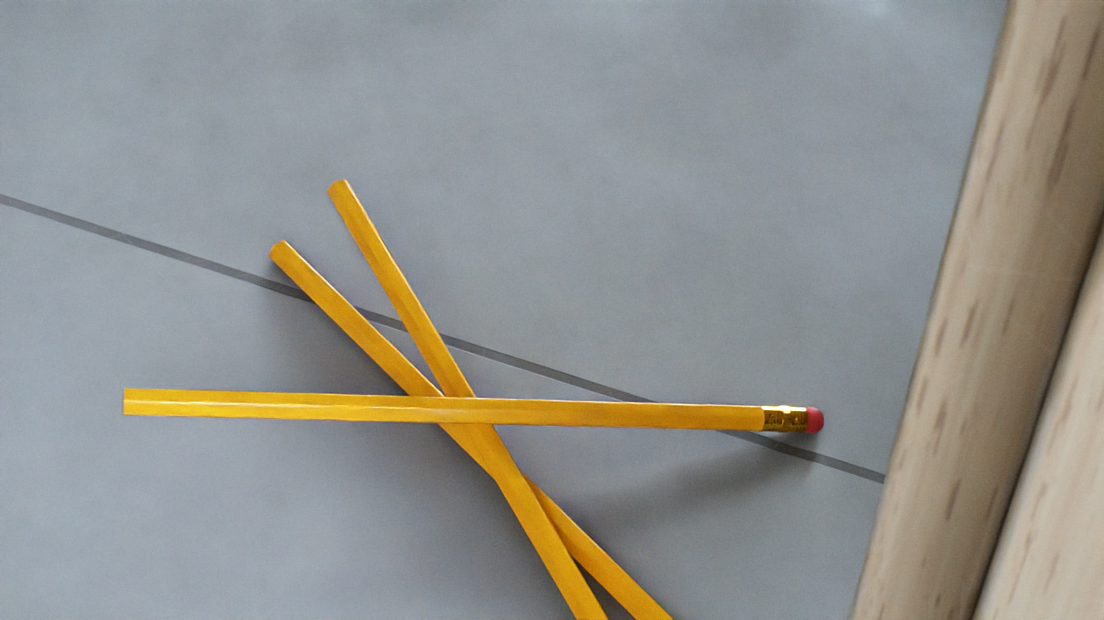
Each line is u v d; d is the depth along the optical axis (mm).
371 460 572
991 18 718
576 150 662
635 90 683
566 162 658
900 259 636
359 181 647
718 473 575
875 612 328
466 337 605
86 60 680
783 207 649
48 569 543
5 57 679
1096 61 244
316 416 549
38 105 664
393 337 604
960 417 292
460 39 696
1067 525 280
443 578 547
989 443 293
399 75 682
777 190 654
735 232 640
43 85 670
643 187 652
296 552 550
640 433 584
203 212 635
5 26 689
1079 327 256
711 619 542
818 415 582
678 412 572
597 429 584
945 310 279
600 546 556
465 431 572
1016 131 255
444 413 556
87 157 649
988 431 291
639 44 699
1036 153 256
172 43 688
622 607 543
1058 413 266
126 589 540
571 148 662
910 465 302
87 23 692
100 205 635
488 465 559
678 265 629
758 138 670
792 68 694
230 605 538
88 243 623
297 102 671
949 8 720
